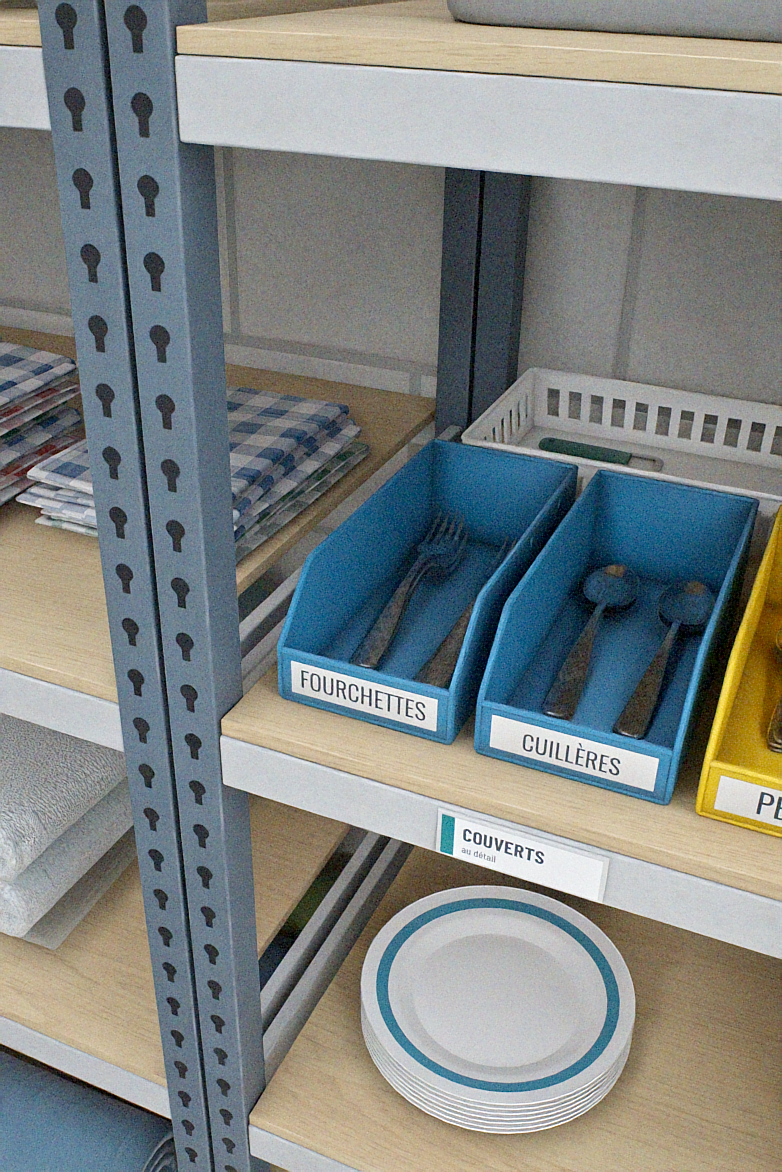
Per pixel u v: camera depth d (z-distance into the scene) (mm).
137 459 656
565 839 658
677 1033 1006
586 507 845
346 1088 953
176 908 834
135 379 636
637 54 457
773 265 1055
